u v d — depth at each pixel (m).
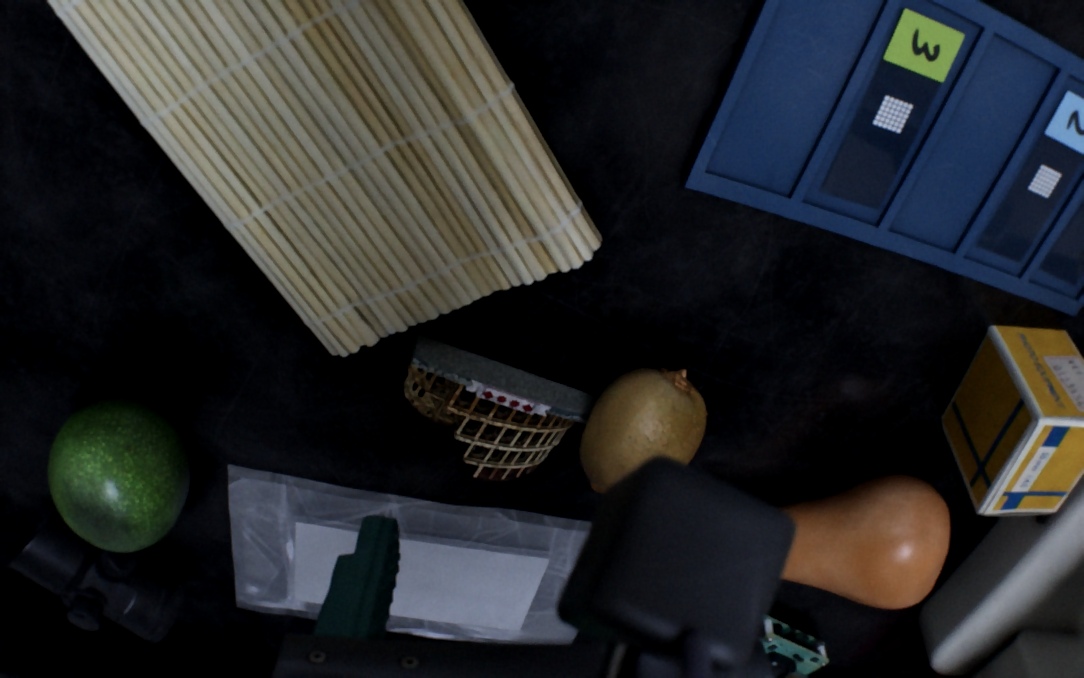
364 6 0.257
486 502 0.422
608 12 0.267
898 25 0.260
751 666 0.183
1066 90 0.271
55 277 0.333
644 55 0.276
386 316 0.333
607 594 0.106
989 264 0.324
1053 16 0.256
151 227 0.318
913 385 0.373
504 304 0.344
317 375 0.368
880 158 0.295
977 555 0.435
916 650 0.539
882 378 0.370
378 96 0.278
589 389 0.373
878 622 0.509
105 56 0.261
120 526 0.314
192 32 0.259
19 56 0.268
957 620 0.439
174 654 0.499
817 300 0.342
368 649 0.187
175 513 0.337
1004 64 0.267
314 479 0.412
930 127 0.285
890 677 0.563
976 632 0.431
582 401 0.368
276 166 0.292
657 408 0.332
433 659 0.185
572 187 0.310
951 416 0.376
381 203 0.303
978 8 0.252
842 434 0.393
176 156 0.289
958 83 0.271
